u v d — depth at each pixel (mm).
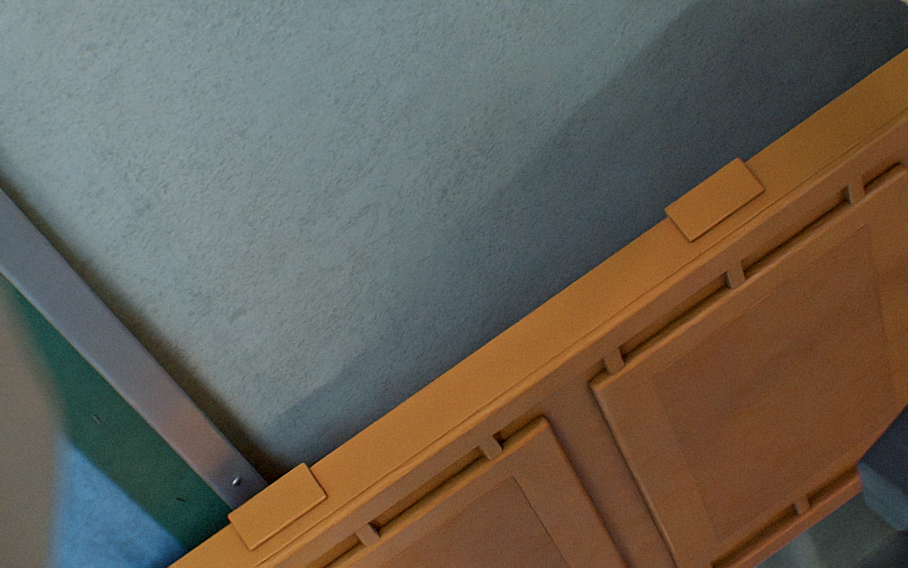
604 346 1544
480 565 1714
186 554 1533
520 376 1530
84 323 1310
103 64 1225
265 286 1483
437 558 1660
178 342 1446
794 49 1875
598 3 1586
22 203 1244
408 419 1535
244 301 1475
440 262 1640
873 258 1692
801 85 1929
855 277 1697
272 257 1469
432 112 1509
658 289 1532
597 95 1666
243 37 1304
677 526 1884
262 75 1341
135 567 1543
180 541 1567
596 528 1789
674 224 1546
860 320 1766
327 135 1431
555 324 1538
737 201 1539
